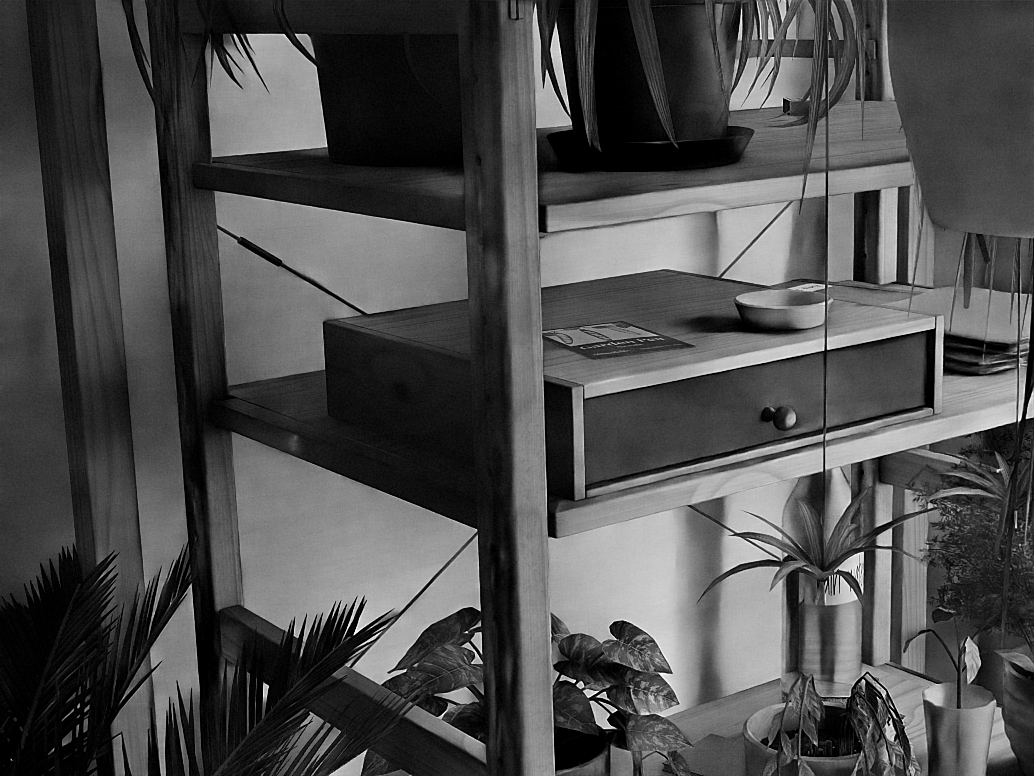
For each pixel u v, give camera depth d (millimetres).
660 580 2083
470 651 1530
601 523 1160
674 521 2080
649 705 1565
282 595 1781
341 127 1378
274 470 1751
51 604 1290
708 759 1789
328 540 1802
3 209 1547
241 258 1691
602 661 1572
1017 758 1709
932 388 1351
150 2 1428
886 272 1946
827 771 1514
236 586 1531
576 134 1308
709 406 1224
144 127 1611
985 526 1574
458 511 1185
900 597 2142
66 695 1229
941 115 677
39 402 1596
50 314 1589
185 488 1526
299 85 1697
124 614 1533
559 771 1506
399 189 1209
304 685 1235
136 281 1632
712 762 1782
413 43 1329
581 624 2022
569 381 1160
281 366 1736
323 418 1411
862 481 2011
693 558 2109
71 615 1284
